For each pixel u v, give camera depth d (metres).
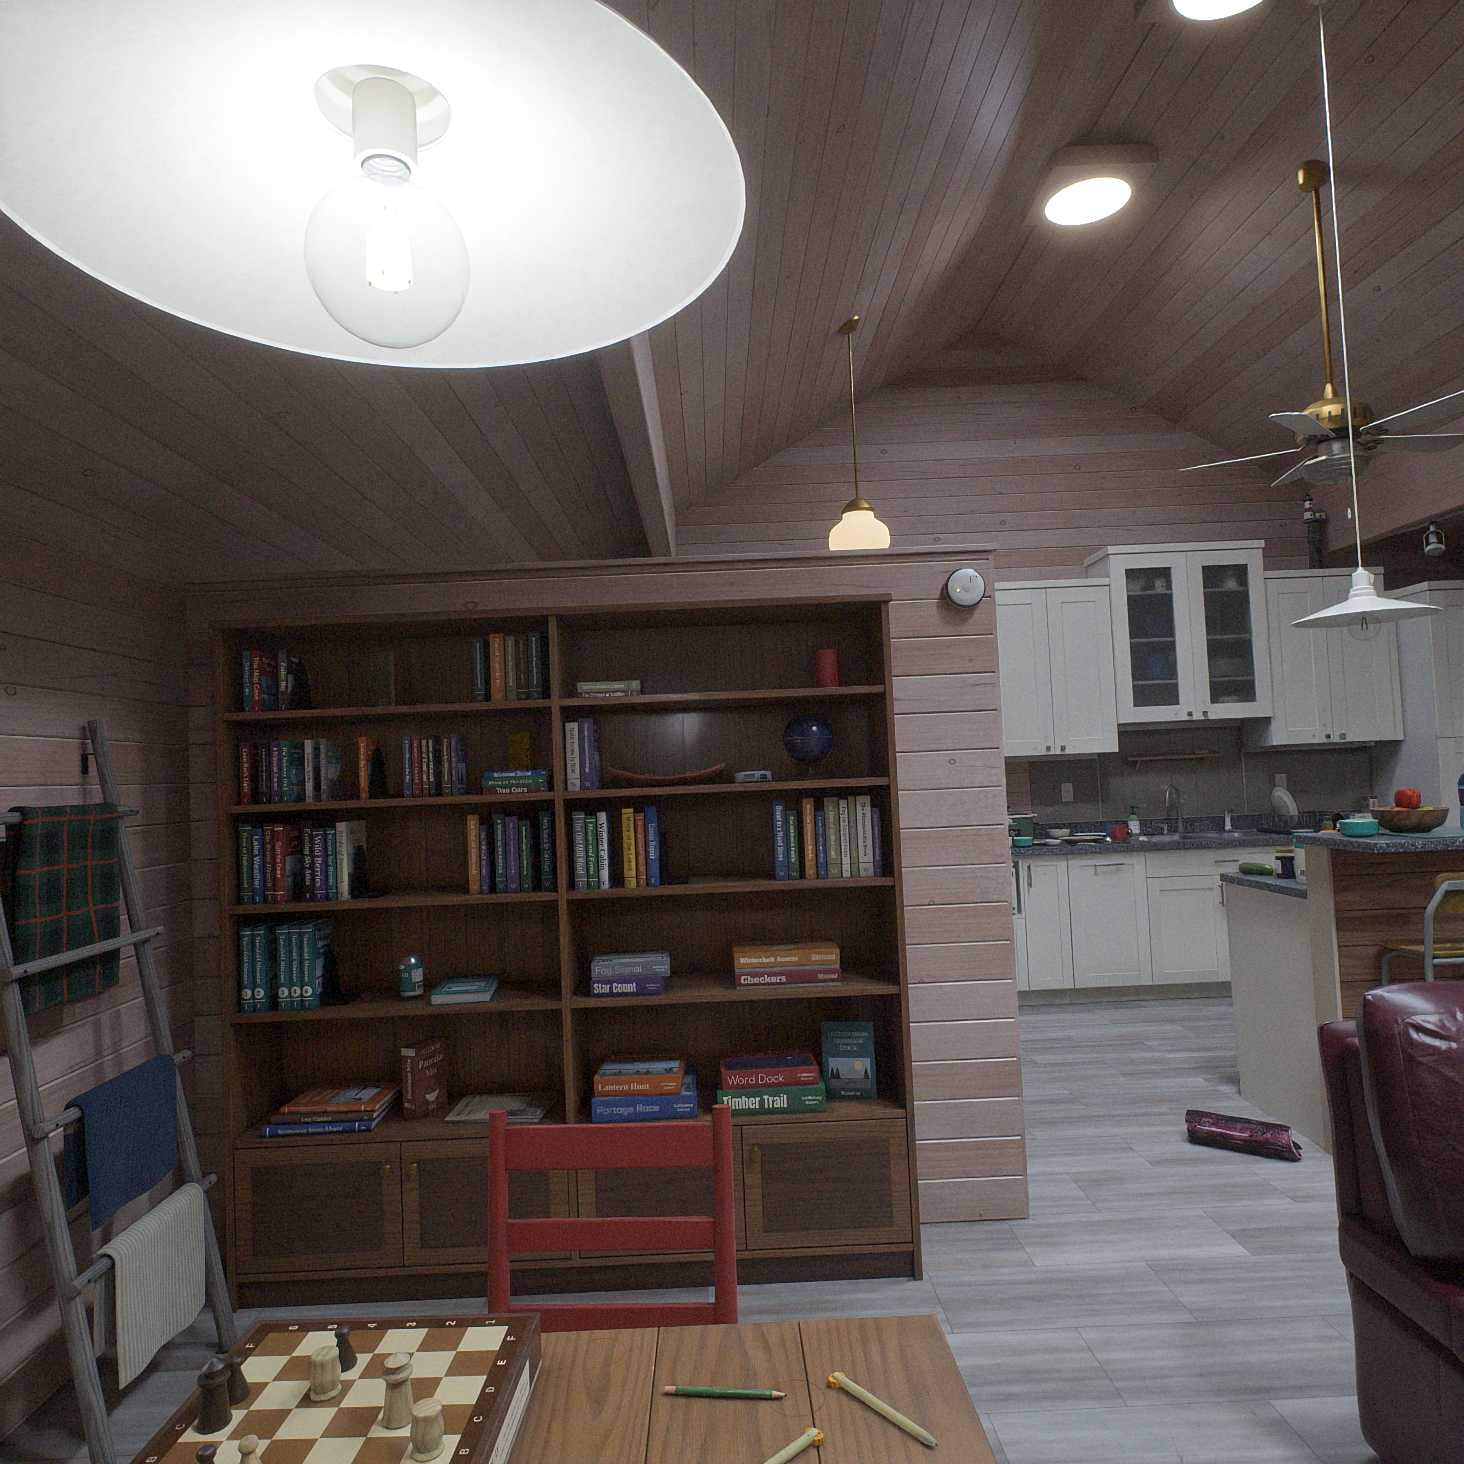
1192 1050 4.669
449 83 0.558
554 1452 0.980
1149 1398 2.154
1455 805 5.637
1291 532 6.327
